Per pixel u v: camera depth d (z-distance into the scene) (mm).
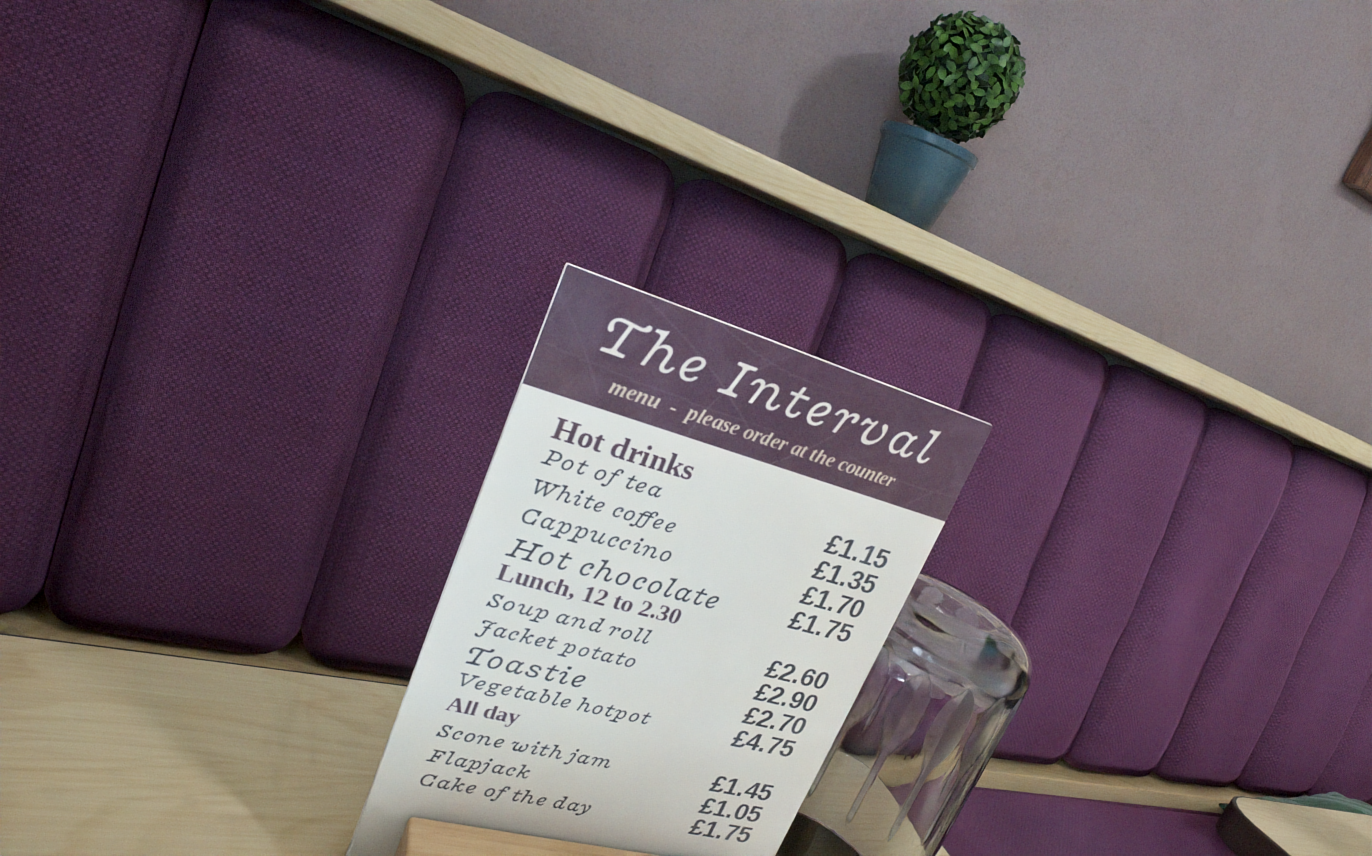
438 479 827
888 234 892
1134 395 1153
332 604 829
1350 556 1434
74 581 742
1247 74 1186
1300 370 1426
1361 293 1412
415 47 809
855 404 286
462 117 782
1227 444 1241
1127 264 1230
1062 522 1170
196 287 719
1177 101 1163
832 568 304
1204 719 1373
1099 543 1189
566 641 289
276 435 766
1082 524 1169
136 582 752
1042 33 1063
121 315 718
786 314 922
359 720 381
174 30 681
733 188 958
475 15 854
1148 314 1275
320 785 338
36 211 663
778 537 295
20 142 645
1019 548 1136
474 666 284
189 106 699
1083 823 1190
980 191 1111
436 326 797
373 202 751
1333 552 1373
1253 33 1166
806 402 282
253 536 777
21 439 698
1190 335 1317
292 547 795
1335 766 1563
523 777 302
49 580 742
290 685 384
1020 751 1238
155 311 715
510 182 790
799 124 1002
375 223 755
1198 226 1249
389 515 814
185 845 290
